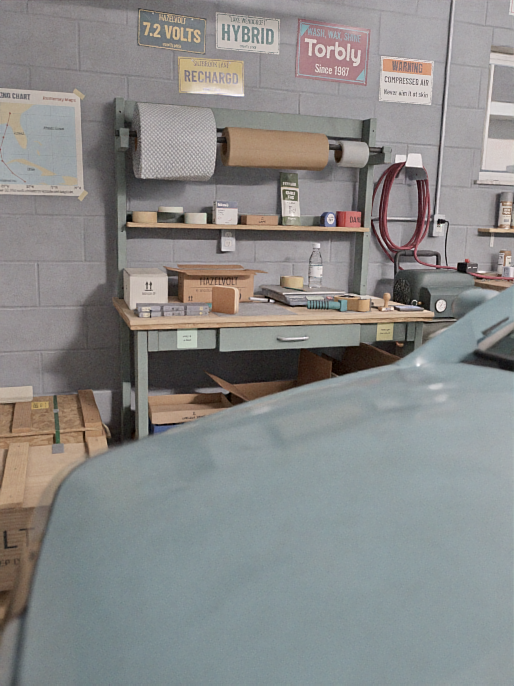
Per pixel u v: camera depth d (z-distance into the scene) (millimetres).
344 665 546
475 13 3202
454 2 3131
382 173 3213
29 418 2458
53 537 899
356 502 797
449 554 663
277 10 2891
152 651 618
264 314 2459
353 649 561
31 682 642
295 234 3131
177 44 2781
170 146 2492
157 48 2762
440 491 786
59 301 2841
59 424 2455
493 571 625
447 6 3147
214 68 2850
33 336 2835
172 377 3076
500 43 3278
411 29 3112
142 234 2898
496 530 688
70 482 1047
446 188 3346
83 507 952
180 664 592
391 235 3298
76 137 2728
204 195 2952
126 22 2705
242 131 2659
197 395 2820
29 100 2643
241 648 592
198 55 2822
